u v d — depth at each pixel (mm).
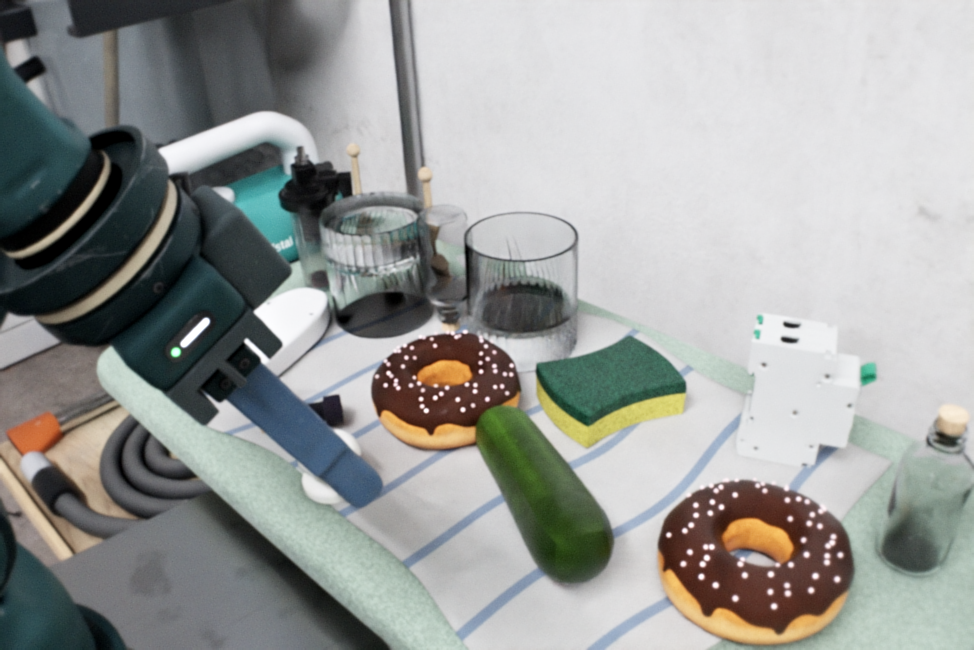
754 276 750
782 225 708
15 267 259
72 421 1332
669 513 467
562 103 828
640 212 815
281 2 1094
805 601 406
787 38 637
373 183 1111
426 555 496
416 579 482
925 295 639
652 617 448
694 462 551
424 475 556
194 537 583
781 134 675
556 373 595
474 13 861
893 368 684
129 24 797
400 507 532
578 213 874
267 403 315
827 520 444
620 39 749
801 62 637
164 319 257
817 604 407
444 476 555
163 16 818
